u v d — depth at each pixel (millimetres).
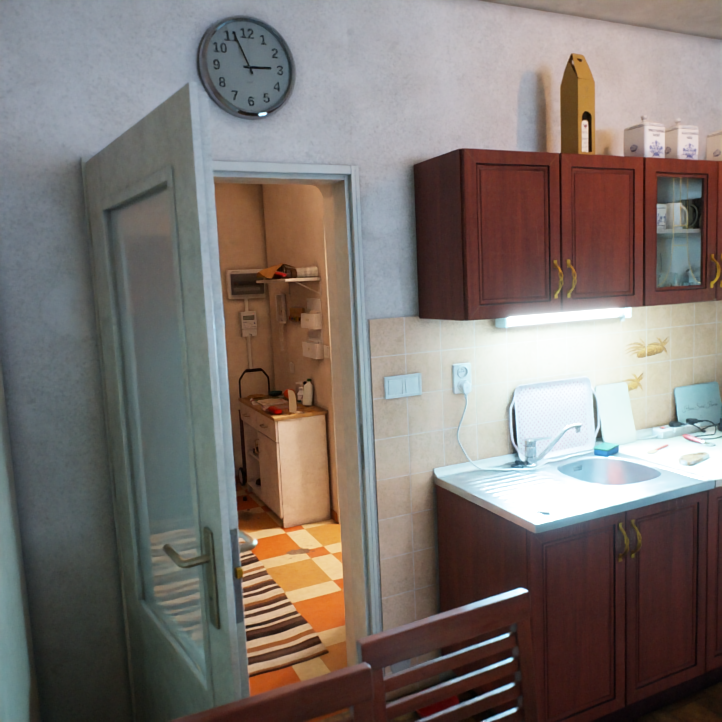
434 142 2411
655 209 2481
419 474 2500
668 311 2989
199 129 1217
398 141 2349
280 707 1079
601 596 2183
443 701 2485
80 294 1951
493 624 1351
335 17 2210
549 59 2596
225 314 5254
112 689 2090
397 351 2414
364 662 1165
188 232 1279
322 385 4468
